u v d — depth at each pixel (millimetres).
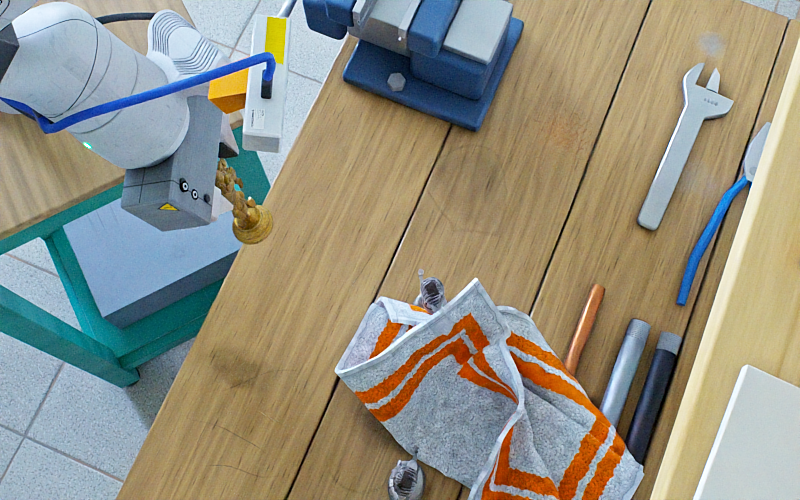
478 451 846
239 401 872
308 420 866
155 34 642
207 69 609
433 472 851
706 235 912
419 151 953
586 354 885
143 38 1061
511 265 913
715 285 906
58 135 1023
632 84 976
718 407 434
